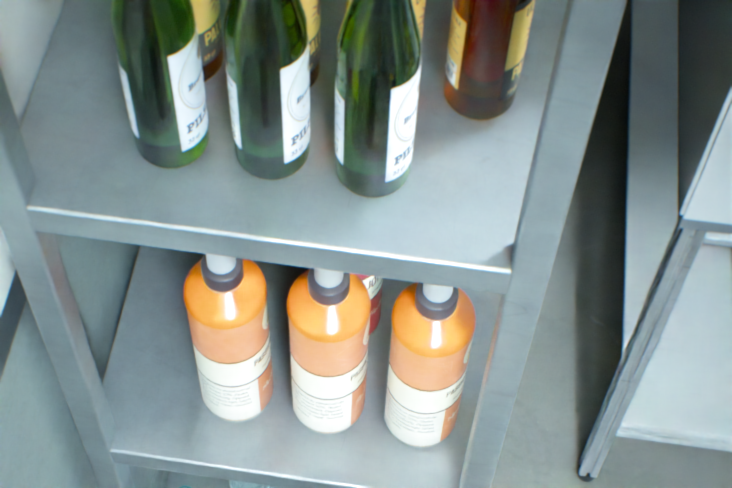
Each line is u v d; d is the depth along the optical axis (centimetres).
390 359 108.7
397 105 77.6
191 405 120.9
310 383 110.7
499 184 86.5
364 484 116.7
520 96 90.5
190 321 106.8
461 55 84.3
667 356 210.3
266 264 129.2
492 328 125.2
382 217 85.1
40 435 108.8
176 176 86.9
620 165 260.9
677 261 164.5
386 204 85.6
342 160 83.5
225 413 117.9
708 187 148.7
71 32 93.7
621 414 201.7
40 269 92.1
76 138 88.6
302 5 82.8
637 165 230.8
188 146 85.2
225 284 102.0
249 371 111.6
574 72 66.1
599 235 252.0
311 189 86.3
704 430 203.3
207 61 89.1
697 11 159.0
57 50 92.8
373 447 118.6
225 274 101.8
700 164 146.2
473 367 123.0
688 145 154.2
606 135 265.0
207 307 103.6
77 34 93.6
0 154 80.6
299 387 113.0
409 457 118.1
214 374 111.8
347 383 110.7
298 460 118.0
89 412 111.8
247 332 106.0
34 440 107.2
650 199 226.8
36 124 89.3
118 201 85.8
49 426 111.1
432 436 115.9
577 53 64.9
